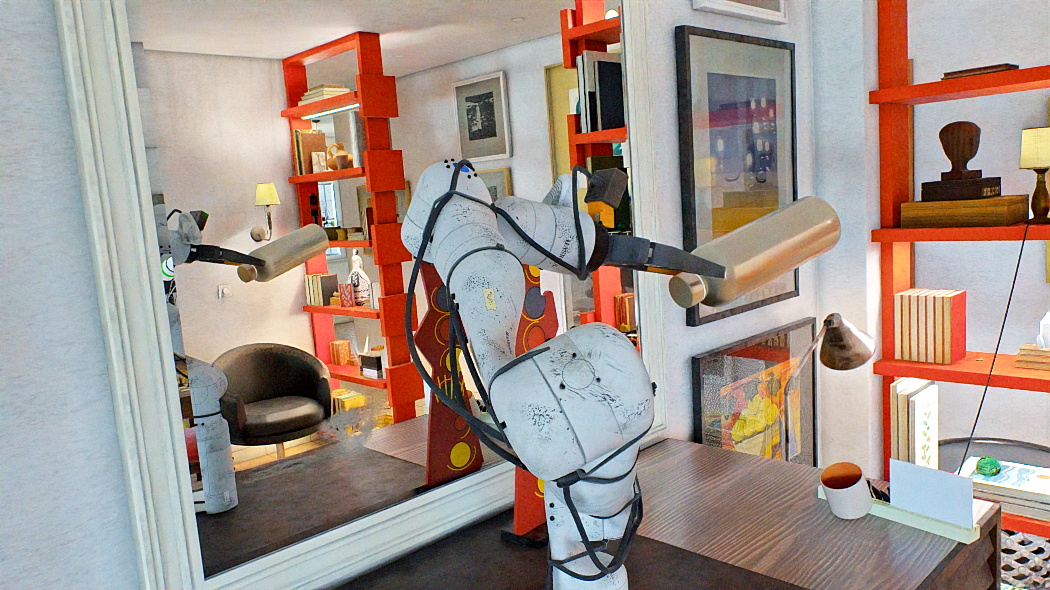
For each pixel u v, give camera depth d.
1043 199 2.311
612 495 0.714
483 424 0.616
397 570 1.433
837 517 1.512
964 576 1.394
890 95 2.466
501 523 1.605
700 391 2.145
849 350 2.194
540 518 1.540
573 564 0.927
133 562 1.164
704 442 2.173
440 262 0.716
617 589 0.933
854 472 1.520
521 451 0.536
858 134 2.514
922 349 2.576
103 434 1.128
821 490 1.602
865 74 2.485
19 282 1.047
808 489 1.657
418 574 1.411
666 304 2.078
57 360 1.082
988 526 1.459
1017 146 3.399
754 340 2.333
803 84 2.557
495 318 0.629
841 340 2.191
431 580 1.385
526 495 1.506
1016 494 2.415
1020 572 2.881
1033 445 3.197
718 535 1.473
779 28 2.432
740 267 0.985
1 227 1.030
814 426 2.655
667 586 1.302
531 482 1.516
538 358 0.549
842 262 2.613
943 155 3.613
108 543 1.139
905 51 2.602
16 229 1.042
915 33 3.622
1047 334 2.388
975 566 1.434
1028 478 2.479
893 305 2.628
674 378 2.119
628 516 0.874
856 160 2.531
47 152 1.063
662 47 2.017
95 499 1.124
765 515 1.545
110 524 1.139
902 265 2.666
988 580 1.497
